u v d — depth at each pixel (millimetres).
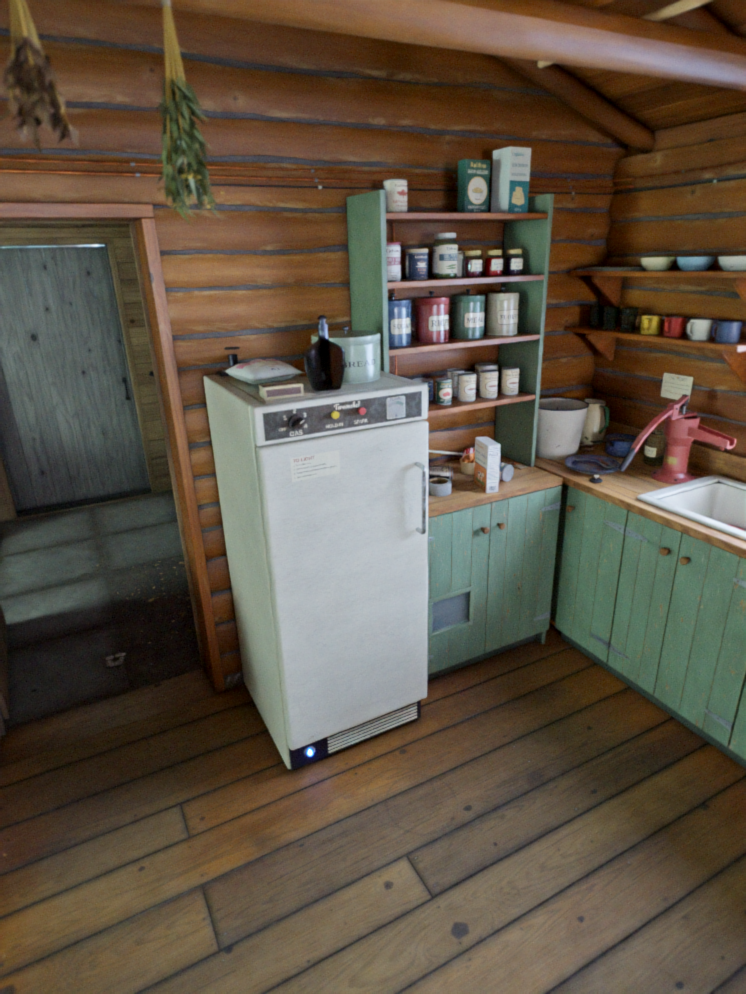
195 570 2529
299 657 2053
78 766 2356
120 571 3843
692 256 2368
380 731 2405
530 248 2537
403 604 2196
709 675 2229
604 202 2875
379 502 2004
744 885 1845
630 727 2465
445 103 2359
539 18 1215
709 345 2350
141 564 3926
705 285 2567
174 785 2258
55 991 1627
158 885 1896
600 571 2615
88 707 2665
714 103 2382
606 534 2542
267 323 2316
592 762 2303
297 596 1971
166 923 1786
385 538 2063
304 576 1959
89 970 1673
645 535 2362
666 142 2670
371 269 2226
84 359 4653
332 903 1828
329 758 2356
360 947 1709
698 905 1793
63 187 1882
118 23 1816
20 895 1878
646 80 2352
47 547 4198
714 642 2183
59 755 2410
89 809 2169
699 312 2610
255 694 2555
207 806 2165
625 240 2862
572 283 2937
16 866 1969
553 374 3064
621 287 2923
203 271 2146
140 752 2415
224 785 2252
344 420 1859
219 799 2191
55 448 4757
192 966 1678
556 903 1809
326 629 2069
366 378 2006
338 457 1877
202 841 2035
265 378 1931
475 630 2713
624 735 2426
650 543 2349
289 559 1913
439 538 2440
